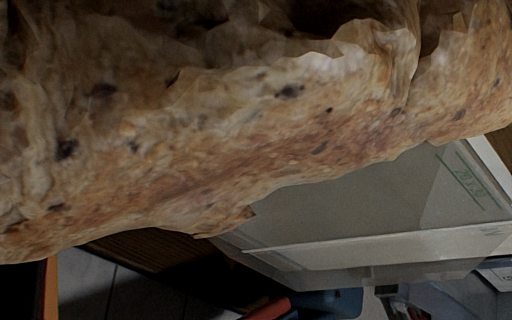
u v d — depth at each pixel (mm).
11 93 82
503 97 131
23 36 82
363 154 124
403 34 103
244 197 125
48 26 84
